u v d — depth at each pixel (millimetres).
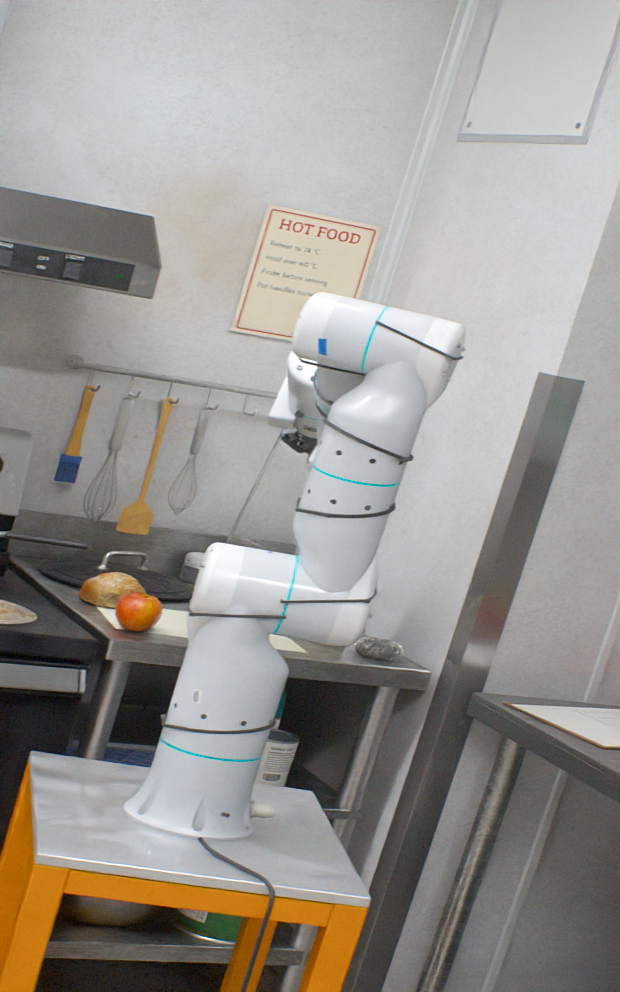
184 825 2327
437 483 3187
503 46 3272
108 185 3265
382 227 3472
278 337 3450
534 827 3144
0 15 2891
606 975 3288
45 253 2804
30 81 3168
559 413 2946
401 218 3477
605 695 3124
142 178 3284
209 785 2331
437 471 3195
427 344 2201
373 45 3370
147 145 3271
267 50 3302
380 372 2227
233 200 3355
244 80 3302
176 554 3479
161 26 3223
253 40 3288
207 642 2312
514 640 3030
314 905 2218
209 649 2311
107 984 3488
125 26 3200
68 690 2729
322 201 3416
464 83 3381
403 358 2210
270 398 3483
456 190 3329
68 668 2781
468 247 3251
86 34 3180
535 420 2952
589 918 3239
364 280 3481
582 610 3062
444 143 3404
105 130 3237
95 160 3245
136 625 2885
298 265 3426
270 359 3462
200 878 2189
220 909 2203
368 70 3380
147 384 3390
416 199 3456
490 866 3133
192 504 3484
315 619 2302
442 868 3099
